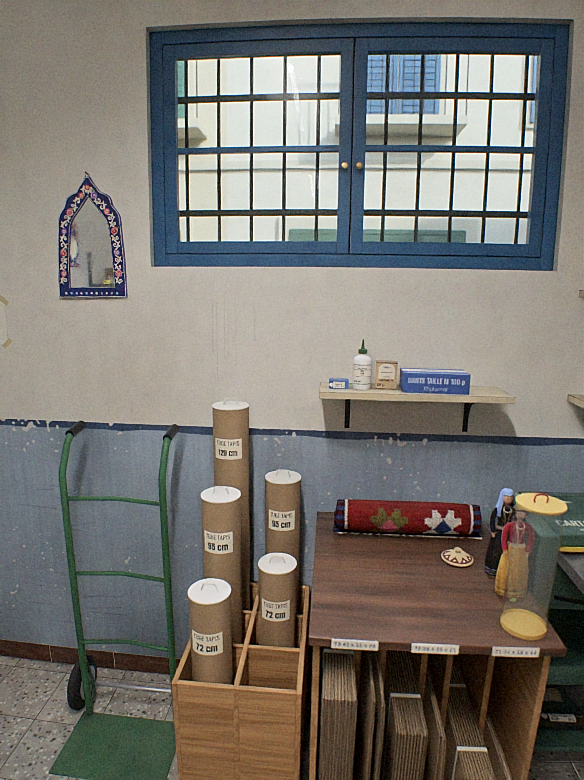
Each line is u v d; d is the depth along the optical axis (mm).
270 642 1559
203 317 1736
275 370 1750
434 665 1491
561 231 1576
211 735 1402
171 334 1758
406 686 1335
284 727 1373
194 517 1887
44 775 1559
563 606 1432
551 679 1456
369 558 1502
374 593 1323
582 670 1441
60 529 1952
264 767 1408
